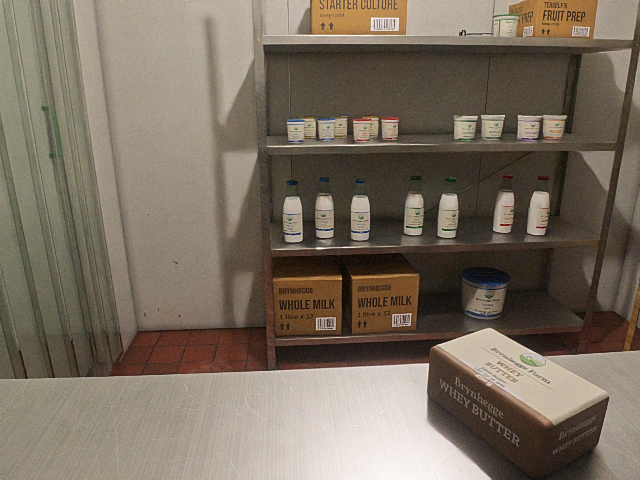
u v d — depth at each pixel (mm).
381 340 2109
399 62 2146
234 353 2267
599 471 275
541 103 2246
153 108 2137
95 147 1977
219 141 2203
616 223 2469
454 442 302
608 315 2587
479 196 2372
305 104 2177
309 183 2294
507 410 278
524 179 2359
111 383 366
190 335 2434
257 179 2271
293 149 1822
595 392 281
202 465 285
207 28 2048
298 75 2135
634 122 2305
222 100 2147
